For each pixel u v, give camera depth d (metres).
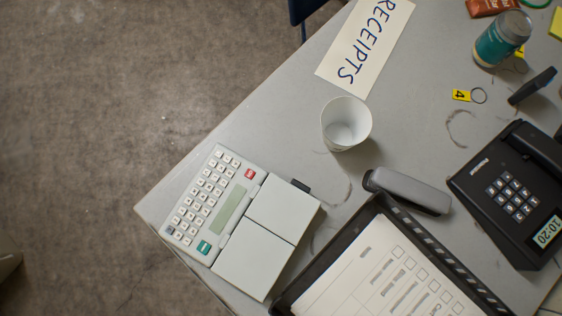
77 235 1.349
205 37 1.534
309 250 0.611
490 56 0.639
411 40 0.699
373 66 0.685
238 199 0.590
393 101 0.670
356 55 0.690
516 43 0.581
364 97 0.671
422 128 0.658
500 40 0.594
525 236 0.554
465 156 0.646
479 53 0.657
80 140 1.434
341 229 0.607
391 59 0.690
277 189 0.588
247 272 0.559
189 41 1.531
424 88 0.676
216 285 0.598
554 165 0.557
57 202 1.378
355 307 0.585
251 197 0.585
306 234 0.617
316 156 0.647
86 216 1.365
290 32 1.538
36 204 1.375
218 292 0.596
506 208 0.575
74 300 1.294
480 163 0.619
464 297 0.586
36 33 1.550
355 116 0.612
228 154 0.608
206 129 1.442
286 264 0.606
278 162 0.645
